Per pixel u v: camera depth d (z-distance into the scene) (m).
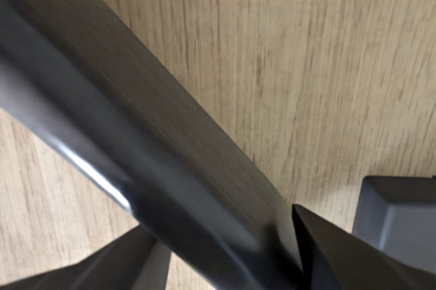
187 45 0.134
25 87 0.064
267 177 0.156
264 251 0.086
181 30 0.132
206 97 0.142
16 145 0.151
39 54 0.065
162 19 0.130
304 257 0.096
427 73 0.138
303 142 0.149
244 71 0.137
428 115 0.144
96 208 0.163
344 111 0.144
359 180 0.156
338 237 0.085
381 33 0.132
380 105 0.143
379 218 0.137
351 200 0.161
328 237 0.085
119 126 0.070
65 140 0.068
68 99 0.066
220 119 0.145
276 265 0.087
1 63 0.063
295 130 0.147
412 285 0.064
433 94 0.141
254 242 0.084
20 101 0.065
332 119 0.145
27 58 0.064
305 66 0.137
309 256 0.090
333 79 0.139
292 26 0.131
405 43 0.133
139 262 0.074
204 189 0.080
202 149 0.096
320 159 0.152
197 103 0.131
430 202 0.130
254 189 0.113
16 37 0.063
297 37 0.132
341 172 0.155
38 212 0.164
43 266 0.177
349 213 0.163
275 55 0.135
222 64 0.136
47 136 0.069
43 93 0.065
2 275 0.178
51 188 0.159
